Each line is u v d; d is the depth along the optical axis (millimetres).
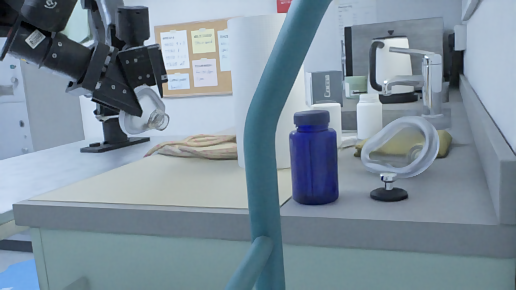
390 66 1641
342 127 1499
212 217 554
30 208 652
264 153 371
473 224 456
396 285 495
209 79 2890
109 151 1228
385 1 2474
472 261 464
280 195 598
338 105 778
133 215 593
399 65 1640
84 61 715
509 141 515
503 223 446
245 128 374
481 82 947
